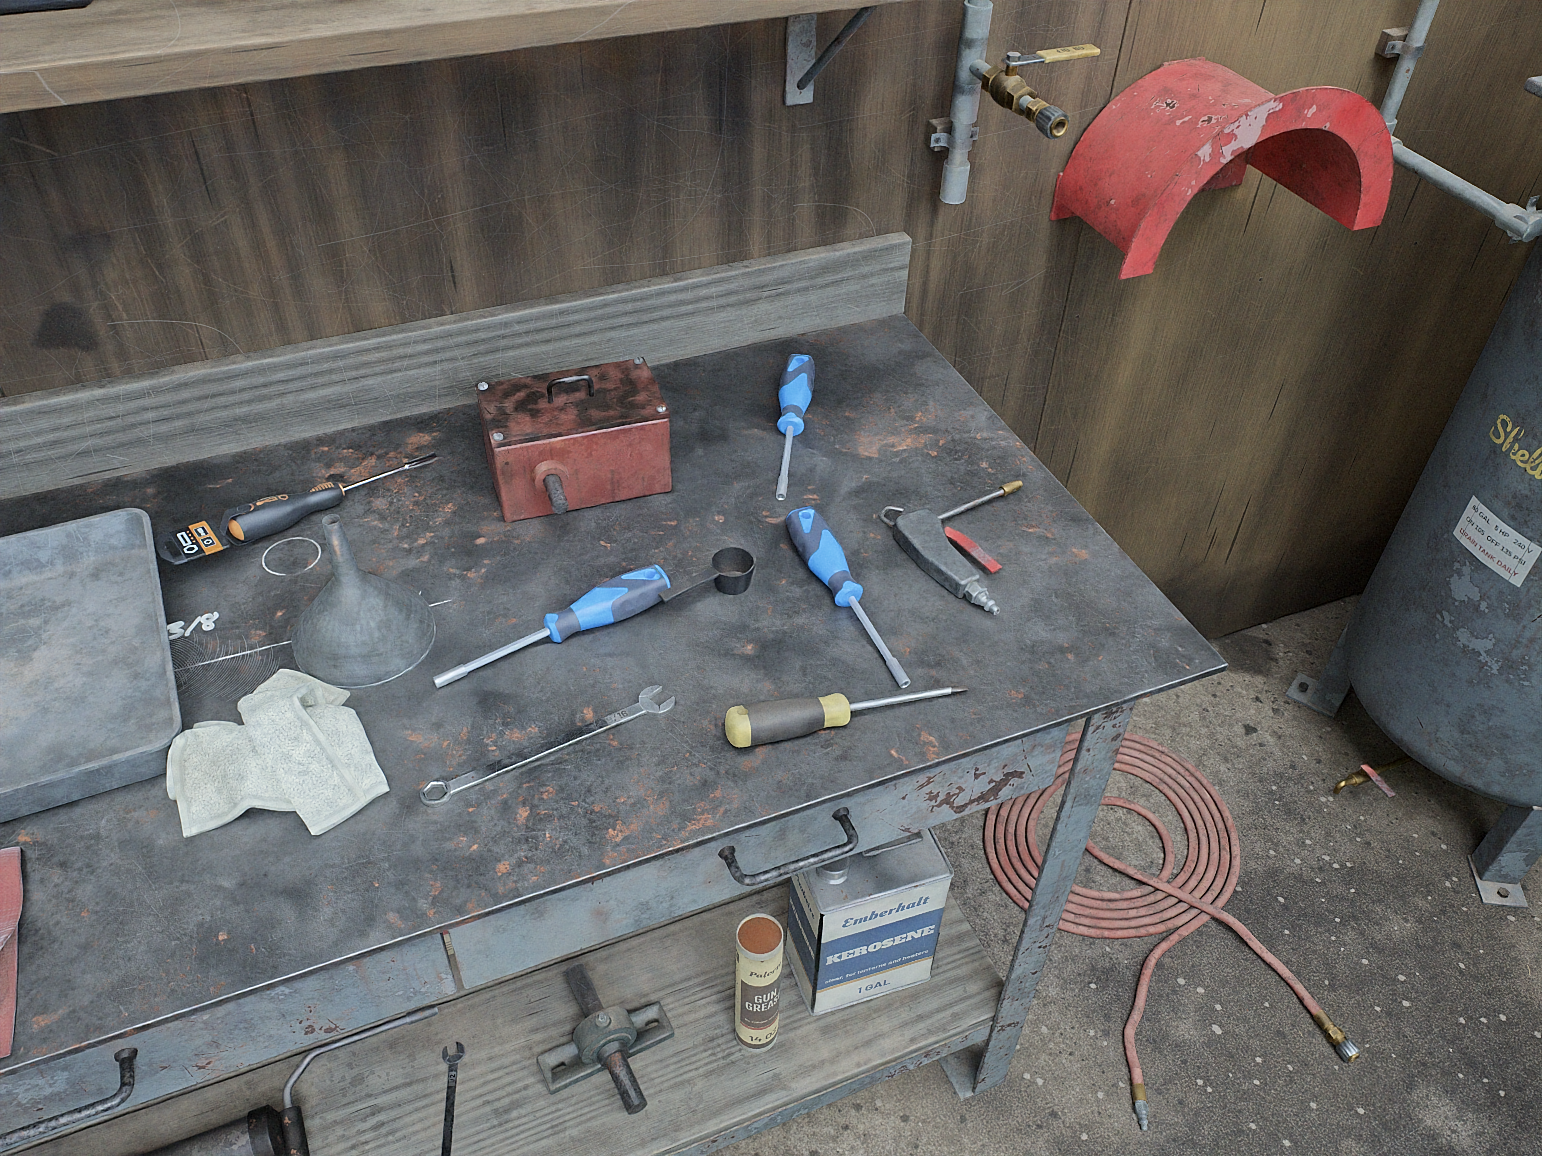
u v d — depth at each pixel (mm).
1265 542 2217
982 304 1579
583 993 1531
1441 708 1854
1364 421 2090
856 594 1123
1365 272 1837
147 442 1230
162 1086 978
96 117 1047
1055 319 1648
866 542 1199
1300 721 2239
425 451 1285
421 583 1142
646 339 1384
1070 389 1749
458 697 1042
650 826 953
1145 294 1684
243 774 943
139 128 1066
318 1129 1450
